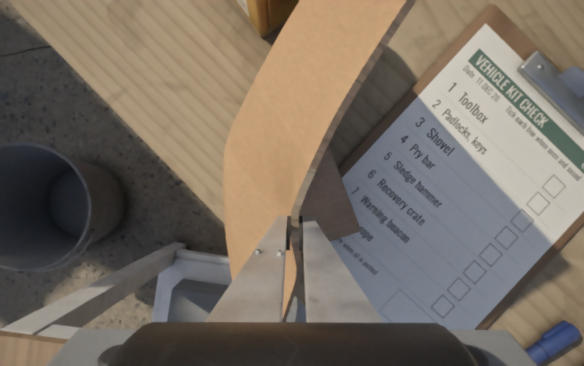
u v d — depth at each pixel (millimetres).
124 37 359
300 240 172
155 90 362
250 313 109
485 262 378
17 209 1018
